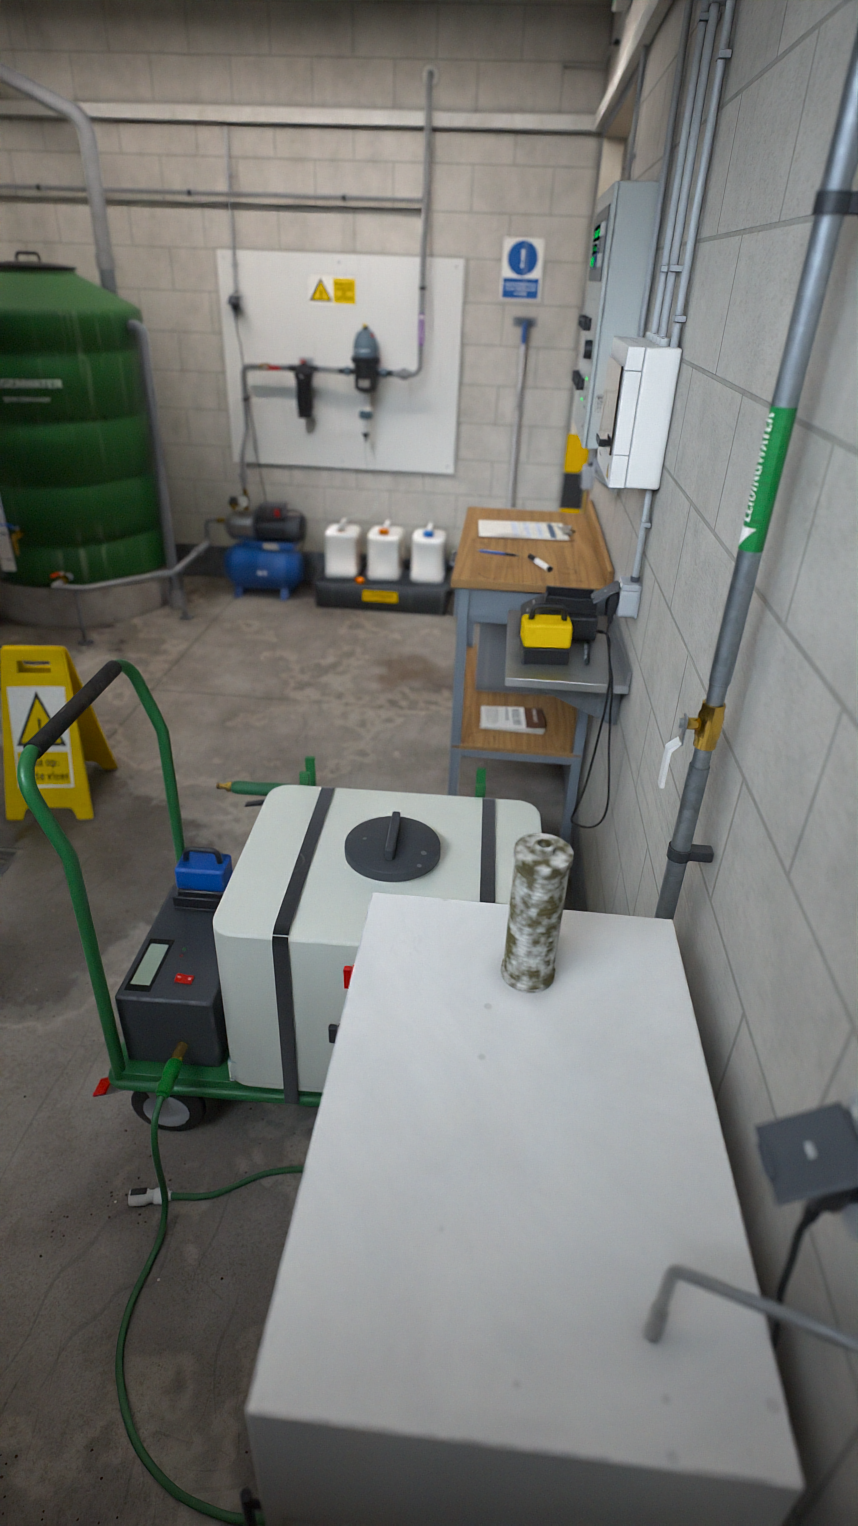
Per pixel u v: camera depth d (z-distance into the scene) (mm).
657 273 2002
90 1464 1377
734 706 1097
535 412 4632
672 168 1909
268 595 5037
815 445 882
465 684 3033
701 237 1535
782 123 1091
